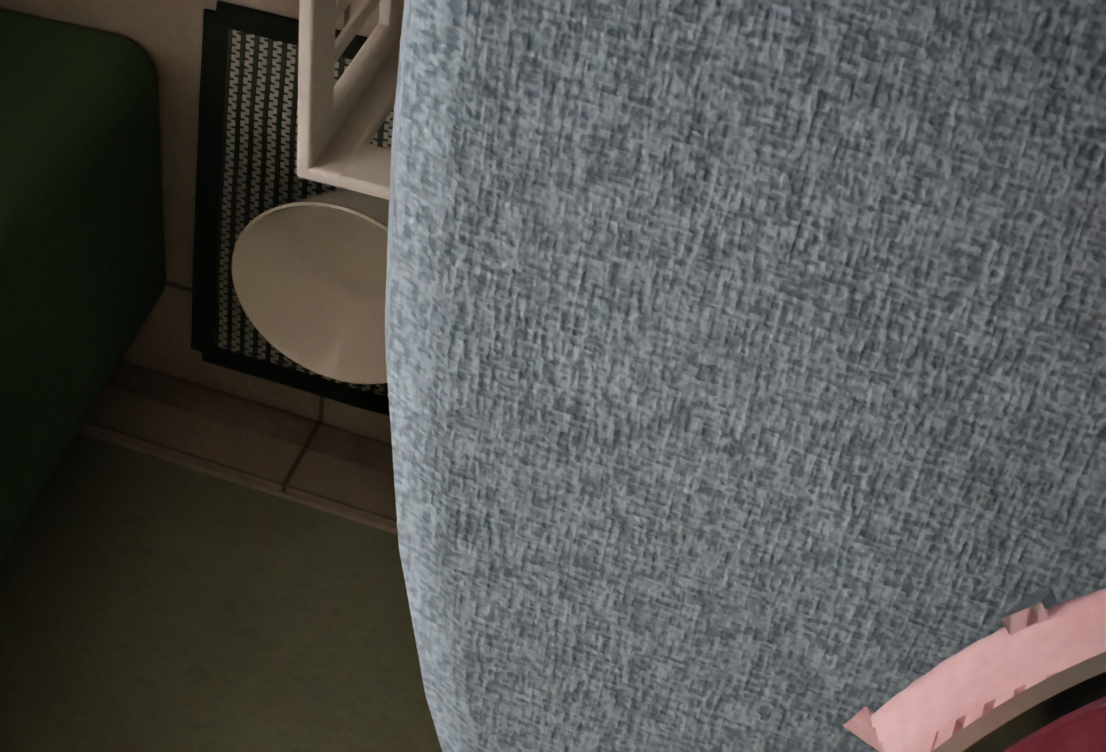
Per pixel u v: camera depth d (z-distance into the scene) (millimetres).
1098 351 174
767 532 200
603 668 220
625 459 199
